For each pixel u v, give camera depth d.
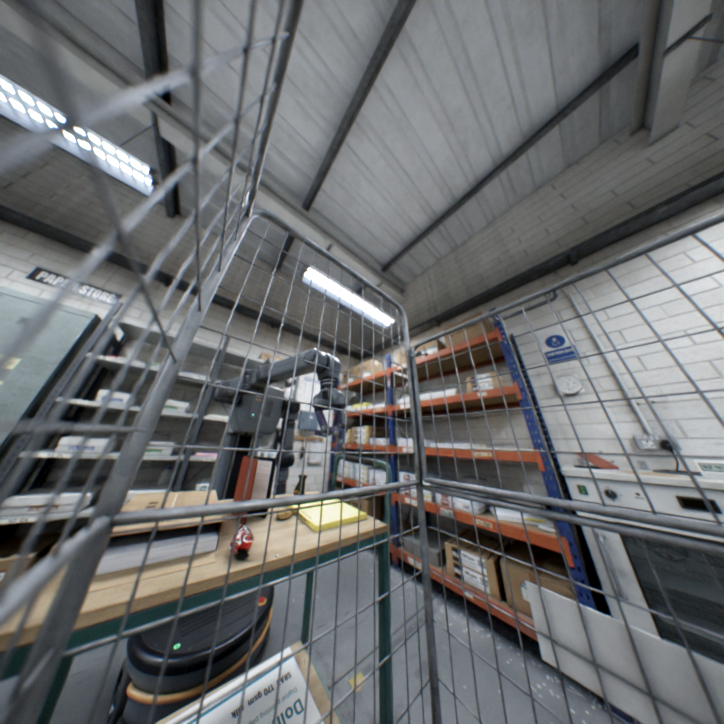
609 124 1.502
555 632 0.291
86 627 0.217
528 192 1.991
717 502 0.626
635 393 1.135
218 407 2.081
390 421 2.007
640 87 1.232
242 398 1.058
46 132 0.052
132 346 1.761
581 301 1.462
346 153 1.836
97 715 0.567
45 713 0.351
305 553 0.405
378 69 1.347
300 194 2.170
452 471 1.908
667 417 1.019
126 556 0.302
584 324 1.414
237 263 2.754
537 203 1.927
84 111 0.060
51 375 1.138
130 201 2.085
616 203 1.427
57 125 0.054
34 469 1.223
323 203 2.251
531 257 1.847
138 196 2.154
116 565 0.292
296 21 0.215
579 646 0.269
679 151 1.218
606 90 1.350
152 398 0.247
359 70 1.359
